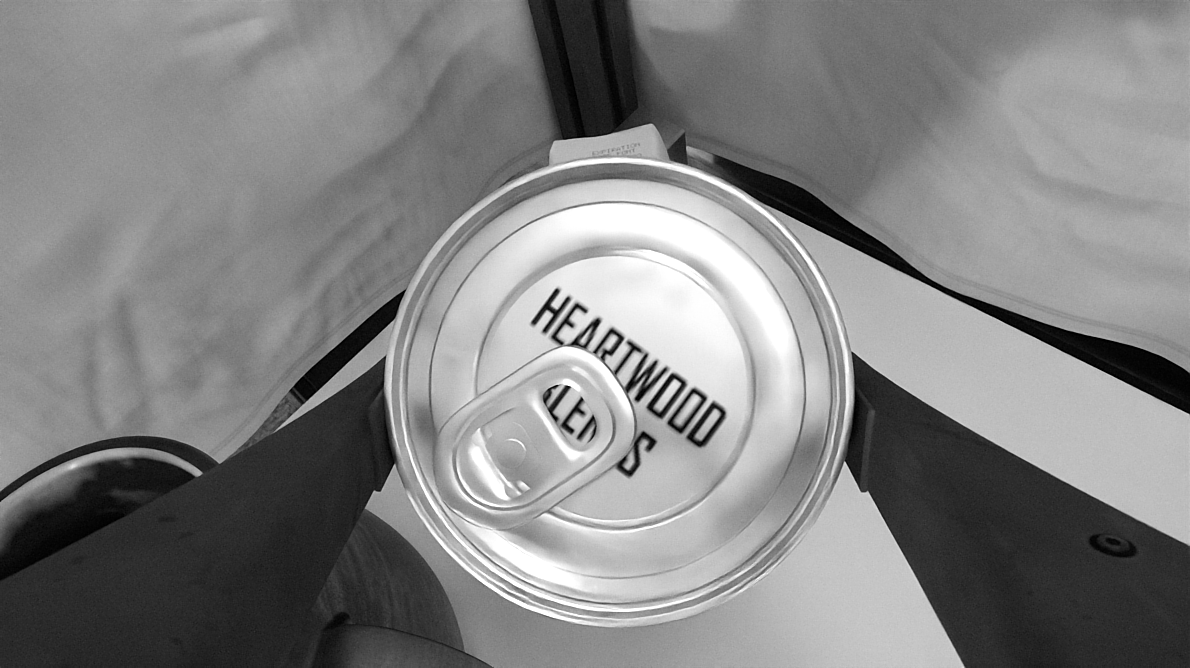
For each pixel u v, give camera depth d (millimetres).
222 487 107
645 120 408
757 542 134
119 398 319
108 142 273
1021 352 339
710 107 400
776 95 369
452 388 139
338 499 119
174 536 96
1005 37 260
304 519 106
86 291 287
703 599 133
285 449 117
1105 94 255
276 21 291
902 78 307
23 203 258
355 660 196
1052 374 332
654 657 300
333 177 345
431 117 368
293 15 293
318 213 351
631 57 405
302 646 206
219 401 356
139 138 280
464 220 139
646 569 135
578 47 363
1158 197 272
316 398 386
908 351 348
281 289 358
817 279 133
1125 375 395
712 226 138
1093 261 306
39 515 219
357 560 239
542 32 373
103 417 318
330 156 338
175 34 272
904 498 116
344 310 392
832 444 135
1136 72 244
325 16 300
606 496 137
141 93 273
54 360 291
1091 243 300
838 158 366
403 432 142
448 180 394
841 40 320
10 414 288
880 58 309
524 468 137
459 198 407
